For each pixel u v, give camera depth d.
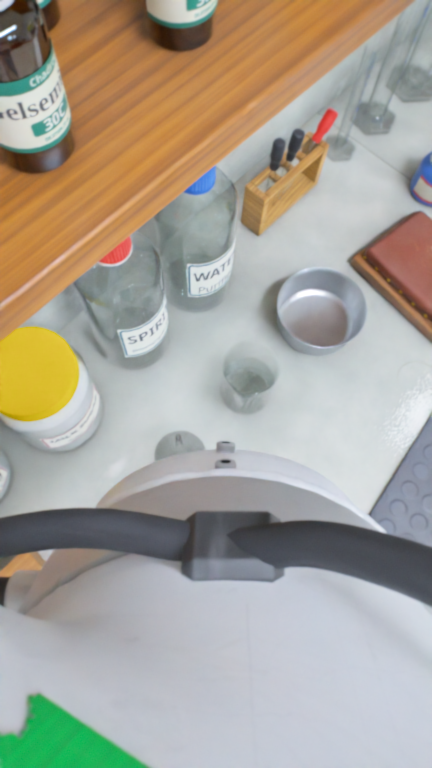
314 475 0.137
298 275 0.565
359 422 0.552
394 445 0.545
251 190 0.566
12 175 0.228
